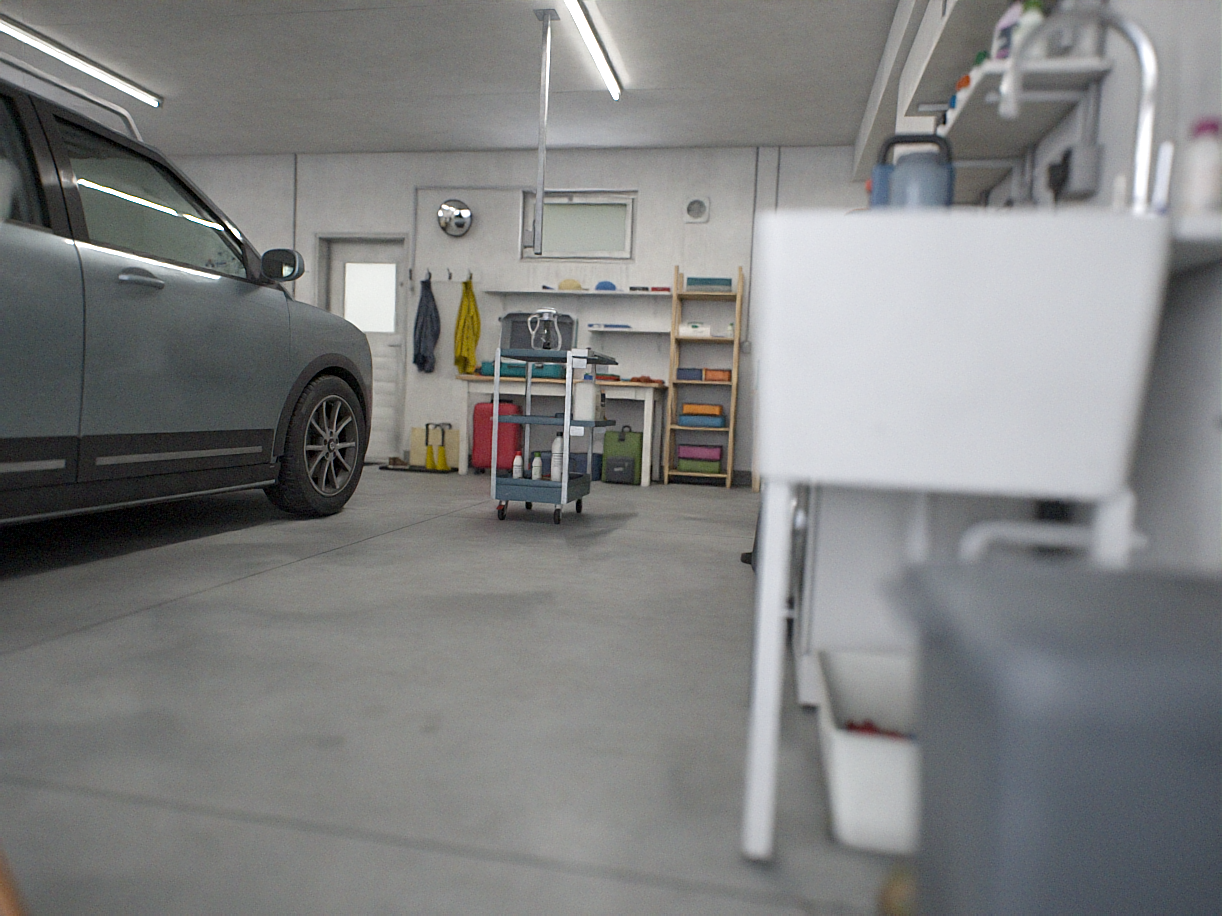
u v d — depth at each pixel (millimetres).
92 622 2050
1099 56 1500
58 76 5615
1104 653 450
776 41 4593
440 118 6115
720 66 4962
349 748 1391
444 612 2296
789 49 4687
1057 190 1529
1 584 2385
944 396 1007
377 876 1026
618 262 6703
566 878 1040
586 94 5509
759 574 1637
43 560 2725
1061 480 993
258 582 2552
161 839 1087
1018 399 991
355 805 1200
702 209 6541
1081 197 1535
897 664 1498
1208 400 1074
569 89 5435
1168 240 950
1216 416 1052
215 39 4902
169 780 1250
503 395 6984
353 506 4354
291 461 3637
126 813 1149
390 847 1093
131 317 2657
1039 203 1835
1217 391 1053
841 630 1635
